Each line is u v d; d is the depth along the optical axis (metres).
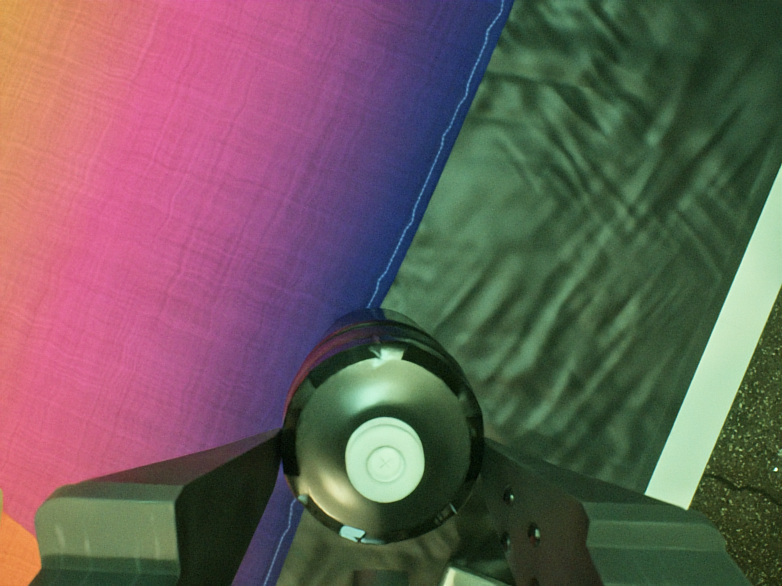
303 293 0.370
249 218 0.370
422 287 0.371
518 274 0.370
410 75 0.367
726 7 0.366
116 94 0.369
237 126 0.369
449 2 0.366
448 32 0.366
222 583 0.149
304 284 0.370
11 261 0.372
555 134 0.368
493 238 0.370
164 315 0.371
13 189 0.371
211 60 0.368
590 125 0.368
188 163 0.369
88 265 0.371
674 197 0.368
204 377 0.372
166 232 0.370
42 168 0.370
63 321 0.372
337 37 0.367
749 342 0.373
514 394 0.372
